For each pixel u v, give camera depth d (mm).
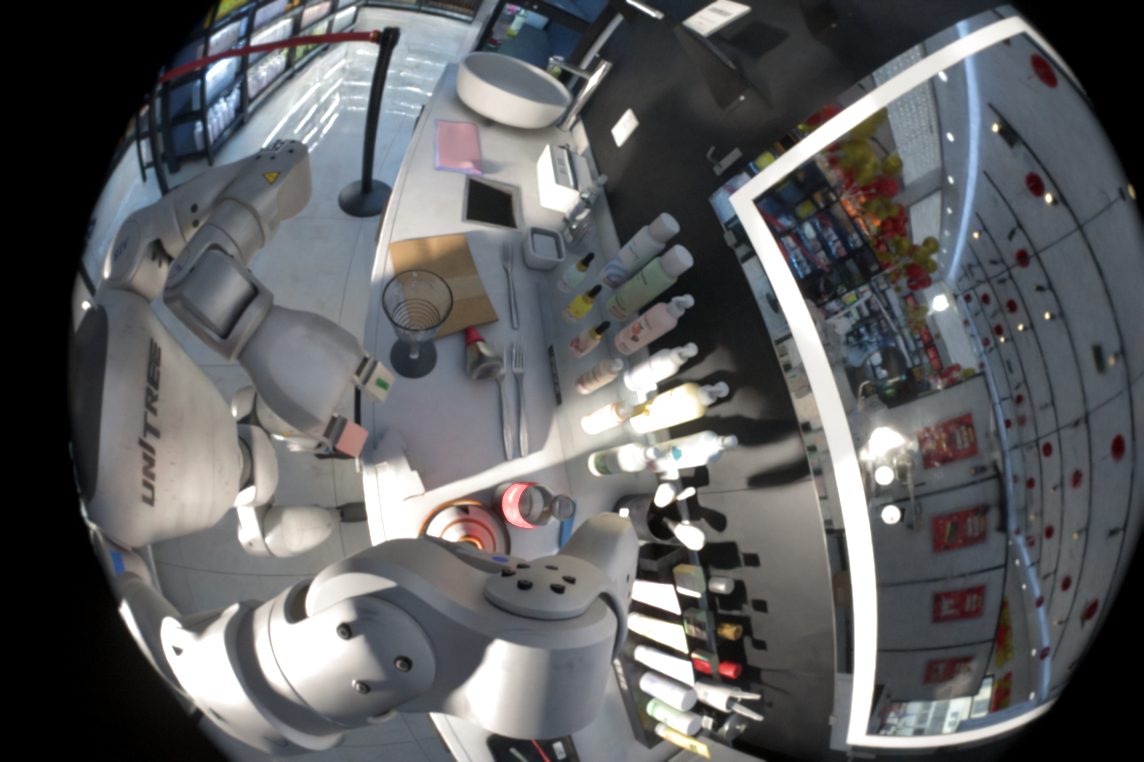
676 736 304
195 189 71
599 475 470
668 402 435
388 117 1376
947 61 109
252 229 123
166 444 76
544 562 107
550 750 270
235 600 373
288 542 299
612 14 707
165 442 75
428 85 1675
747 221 408
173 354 97
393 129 1381
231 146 608
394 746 445
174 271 63
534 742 266
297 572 604
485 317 492
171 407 88
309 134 993
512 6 660
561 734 52
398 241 446
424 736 546
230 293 98
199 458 126
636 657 383
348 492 837
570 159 744
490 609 71
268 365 128
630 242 500
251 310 112
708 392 400
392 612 55
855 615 259
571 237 656
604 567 130
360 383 210
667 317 454
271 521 287
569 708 57
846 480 303
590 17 816
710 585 377
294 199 167
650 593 374
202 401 145
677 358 440
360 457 388
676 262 432
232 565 429
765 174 375
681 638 332
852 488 296
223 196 92
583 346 502
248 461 255
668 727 332
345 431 193
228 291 96
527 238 581
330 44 1097
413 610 60
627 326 520
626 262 518
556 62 633
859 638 245
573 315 532
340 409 911
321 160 1040
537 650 60
